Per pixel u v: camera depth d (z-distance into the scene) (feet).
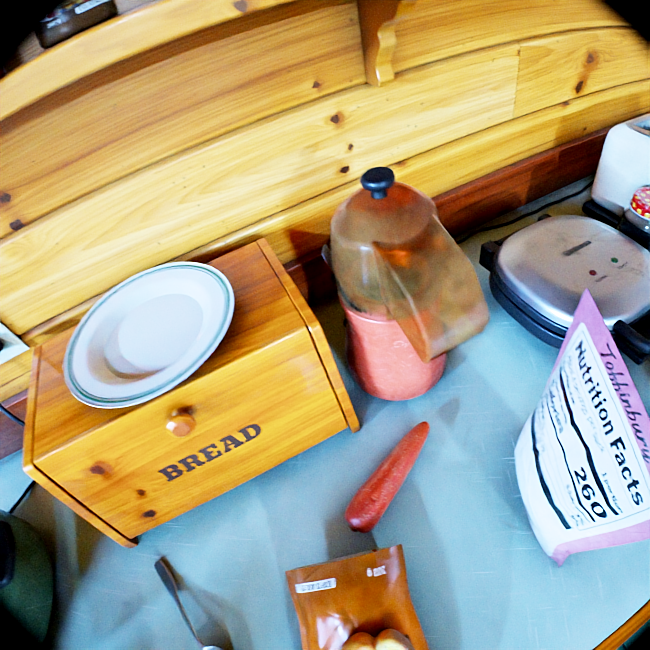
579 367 0.967
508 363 1.732
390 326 1.314
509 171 2.160
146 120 1.270
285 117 1.488
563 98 2.026
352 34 1.365
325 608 1.098
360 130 1.665
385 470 1.410
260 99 1.396
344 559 1.269
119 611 1.333
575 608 1.097
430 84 1.648
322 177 1.744
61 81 0.681
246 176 1.584
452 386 1.712
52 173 1.234
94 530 1.566
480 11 1.486
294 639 1.203
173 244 1.641
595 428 0.887
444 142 1.903
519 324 1.856
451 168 2.040
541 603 1.133
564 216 1.836
